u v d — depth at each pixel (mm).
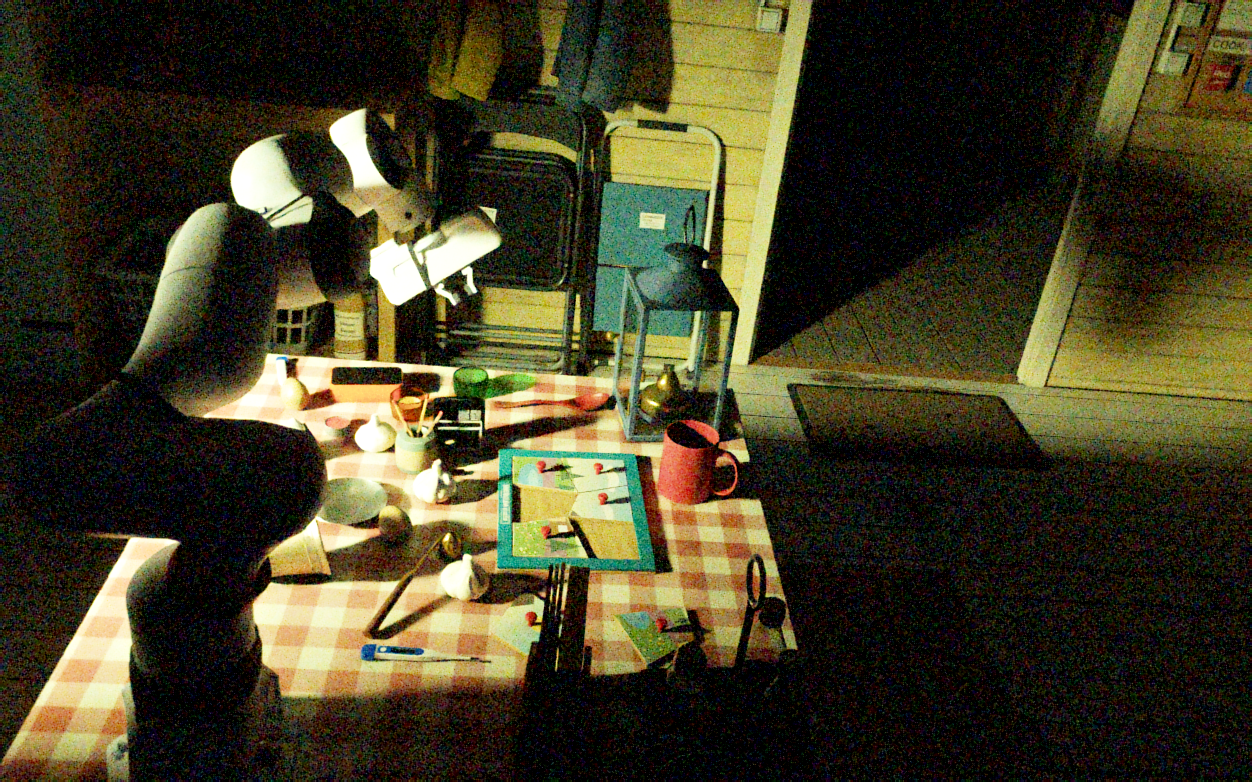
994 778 1597
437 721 1184
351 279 1170
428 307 3249
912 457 3238
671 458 1569
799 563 1996
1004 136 5825
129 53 2825
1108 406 3691
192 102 2652
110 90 2628
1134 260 3554
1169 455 3441
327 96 2768
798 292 4251
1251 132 3362
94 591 2365
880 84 7686
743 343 3610
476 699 1218
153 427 927
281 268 1150
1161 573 2877
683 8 3089
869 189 5514
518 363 3414
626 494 1583
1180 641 2635
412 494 1541
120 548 2497
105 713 1142
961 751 1636
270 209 1180
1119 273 3574
